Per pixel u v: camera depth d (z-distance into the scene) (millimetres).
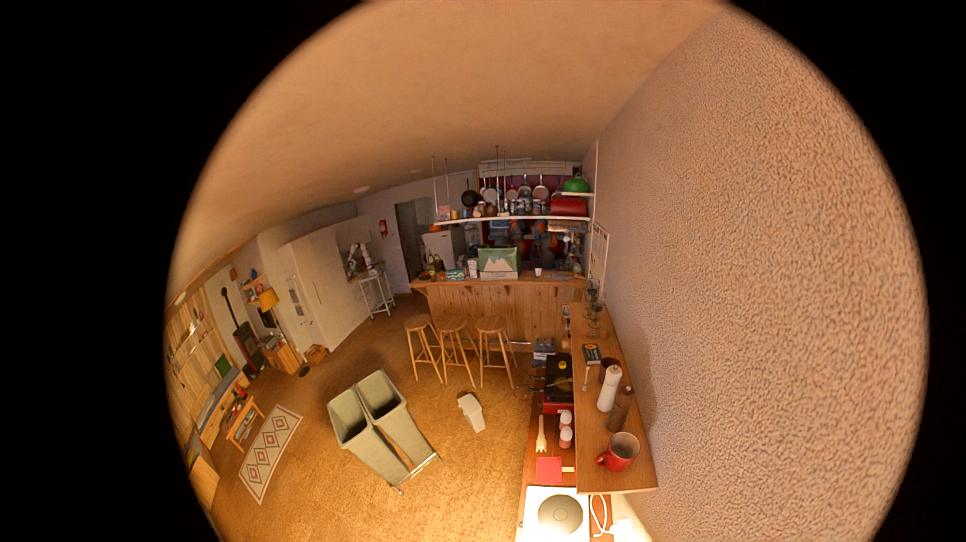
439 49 224
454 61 306
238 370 1627
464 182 3344
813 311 140
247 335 1972
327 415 1956
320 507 1069
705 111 235
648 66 316
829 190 74
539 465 1026
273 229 1572
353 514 1161
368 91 294
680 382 470
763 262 220
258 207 589
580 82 509
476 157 2085
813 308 140
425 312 4030
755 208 213
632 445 540
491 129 1122
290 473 1180
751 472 208
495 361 2939
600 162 1356
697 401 393
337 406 1229
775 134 114
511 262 2200
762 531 140
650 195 608
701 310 397
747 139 172
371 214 3572
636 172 700
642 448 592
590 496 891
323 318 2700
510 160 2389
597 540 717
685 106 289
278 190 622
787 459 151
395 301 4488
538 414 1286
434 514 1371
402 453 1785
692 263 422
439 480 1628
